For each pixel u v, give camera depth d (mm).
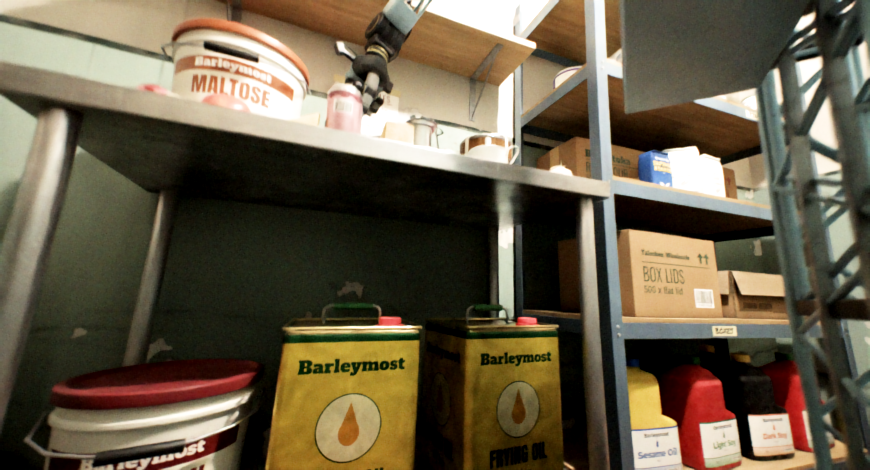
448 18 1094
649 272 997
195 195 923
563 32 1426
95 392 506
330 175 734
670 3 457
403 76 1268
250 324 959
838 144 419
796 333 577
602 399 751
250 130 560
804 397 564
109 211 889
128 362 802
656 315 979
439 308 1173
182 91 720
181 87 723
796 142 529
